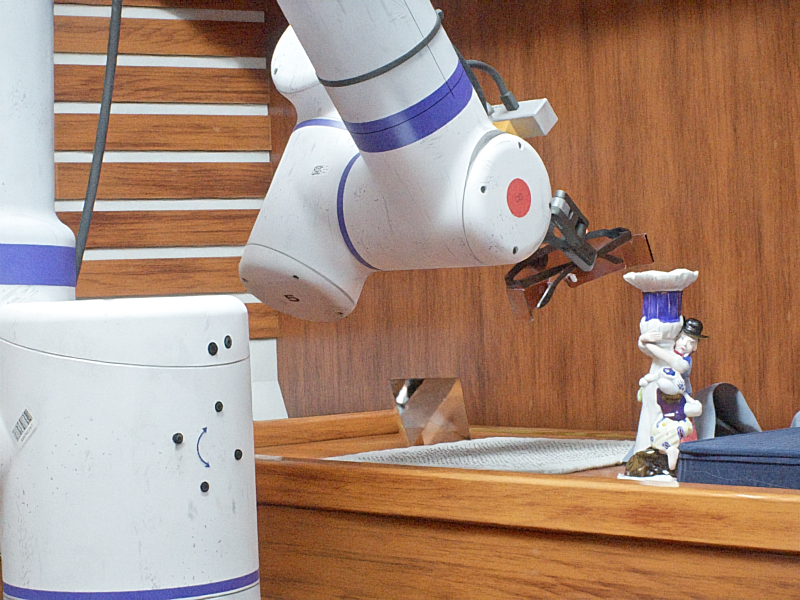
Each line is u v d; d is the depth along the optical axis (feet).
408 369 7.750
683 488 4.212
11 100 4.025
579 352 7.029
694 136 6.575
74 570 3.543
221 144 8.259
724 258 6.497
